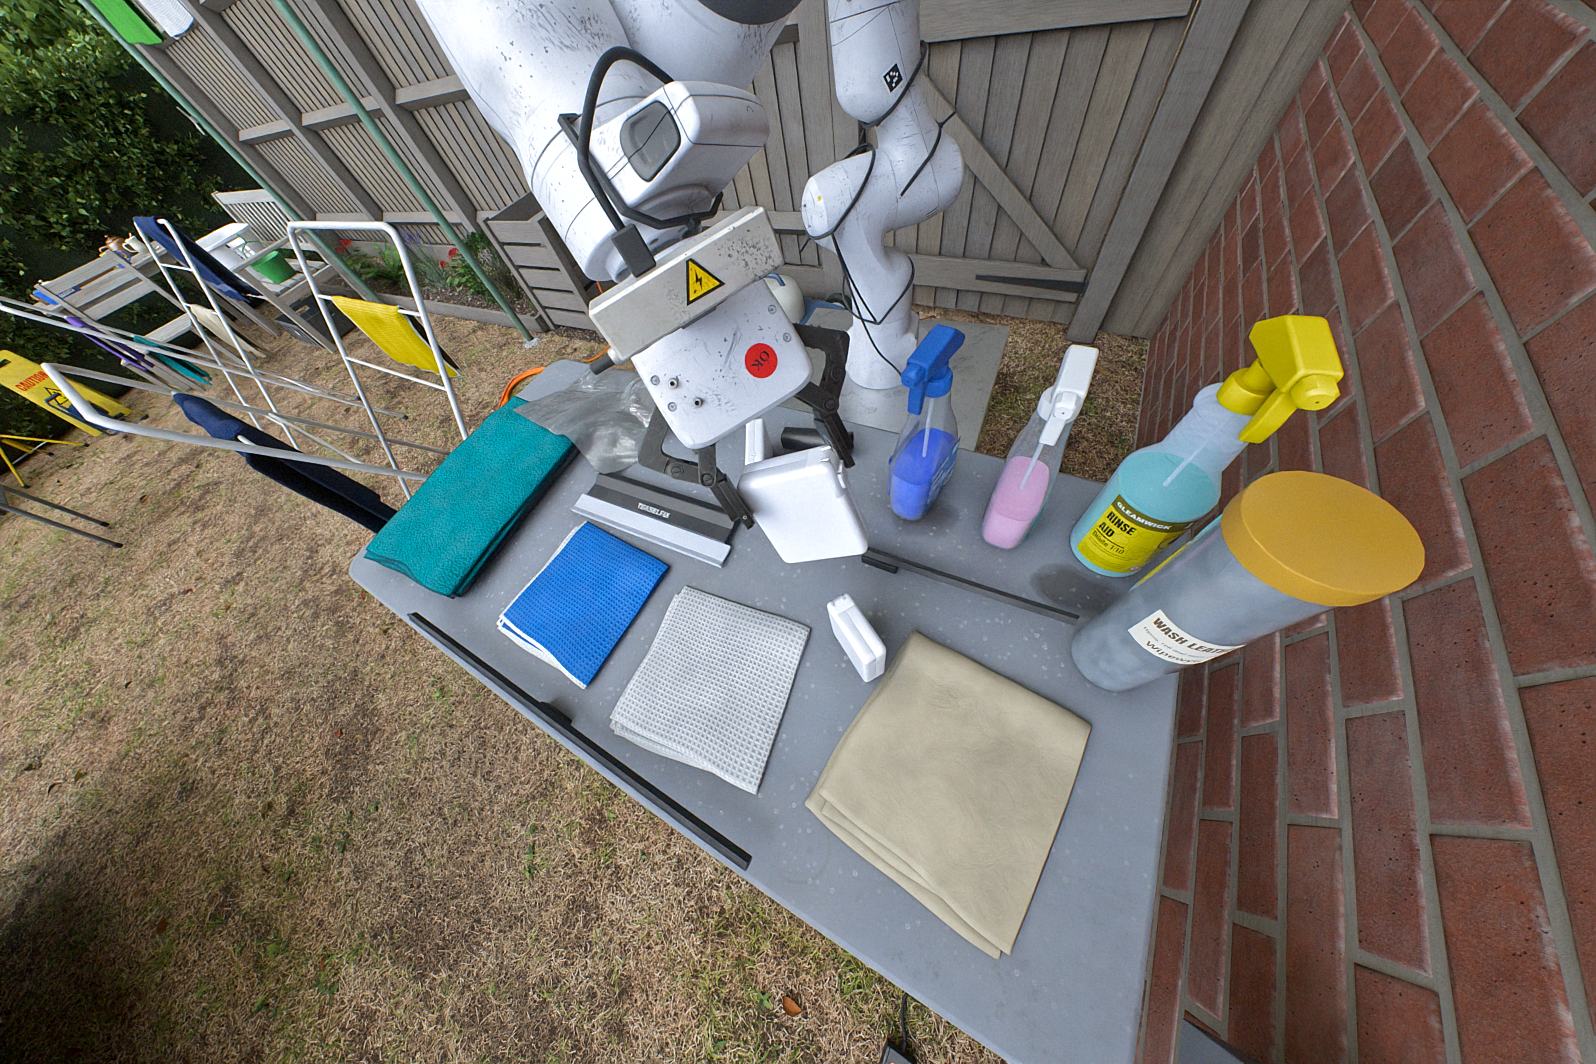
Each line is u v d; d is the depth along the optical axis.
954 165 0.603
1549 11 0.443
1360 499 0.230
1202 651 0.309
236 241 3.080
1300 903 0.403
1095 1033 0.316
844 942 0.372
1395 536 0.217
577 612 0.597
